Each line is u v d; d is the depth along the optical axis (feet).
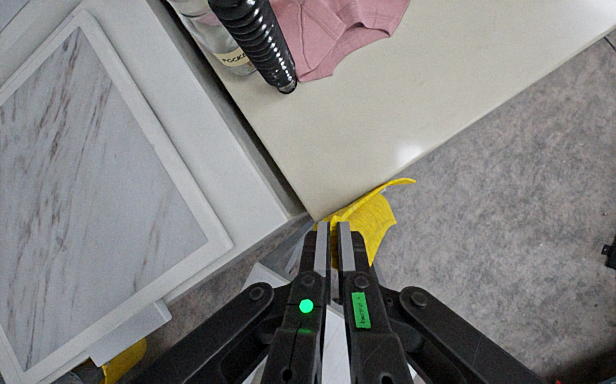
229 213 1.100
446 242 3.674
